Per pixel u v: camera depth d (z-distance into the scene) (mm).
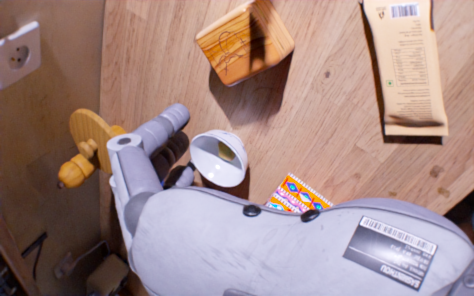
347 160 513
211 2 482
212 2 481
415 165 457
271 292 97
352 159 508
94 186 979
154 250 118
